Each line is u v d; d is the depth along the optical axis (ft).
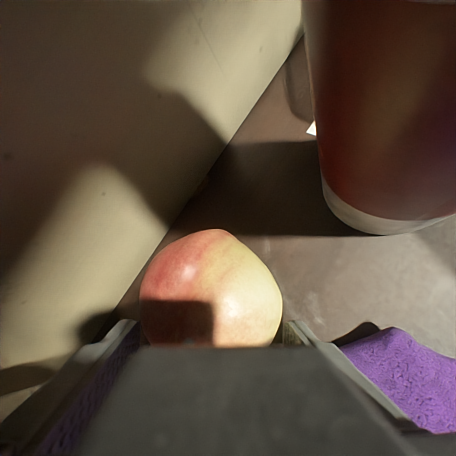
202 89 0.490
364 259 0.448
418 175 0.182
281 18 0.545
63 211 0.414
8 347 0.485
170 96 0.445
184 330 0.320
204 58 0.454
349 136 0.190
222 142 0.632
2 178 0.325
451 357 0.365
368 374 0.360
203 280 0.331
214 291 0.320
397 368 0.341
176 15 0.375
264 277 0.370
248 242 0.560
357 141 0.187
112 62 0.346
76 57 0.313
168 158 0.524
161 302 0.333
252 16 0.483
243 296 0.325
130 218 0.538
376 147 0.175
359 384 0.240
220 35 0.452
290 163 0.564
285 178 0.560
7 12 0.251
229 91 0.549
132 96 0.394
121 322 0.361
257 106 0.648
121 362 0.308
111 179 0.449
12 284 0.418
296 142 0.570
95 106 0.361
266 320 0.338
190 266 0.336
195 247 0.356
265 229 0.550
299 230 0.515
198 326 0.310
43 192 0.373
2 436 0.165
